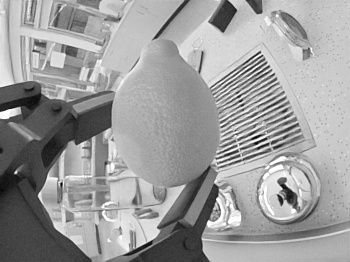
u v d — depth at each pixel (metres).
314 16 0.120
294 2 0.139
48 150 0.060
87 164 1.584
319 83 0.126
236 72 0.224
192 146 0.057
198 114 0.056
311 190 0.101
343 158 0.099
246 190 0.188
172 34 1.795
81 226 3.414
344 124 0.102
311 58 0.132
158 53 0.057
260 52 0.202
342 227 0.069
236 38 0.225
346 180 0.092
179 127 0.054
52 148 0.061
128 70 2.565
